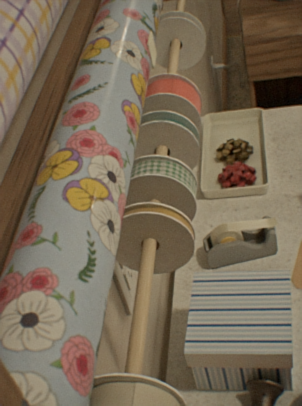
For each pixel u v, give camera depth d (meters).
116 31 0.463
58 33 0.538
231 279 0.789
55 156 0.352
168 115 0.579
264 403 0.709
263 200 1.020
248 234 0.934
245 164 1.056
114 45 0.447
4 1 0.241
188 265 0.944
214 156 1.133
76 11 0.584
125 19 0.480
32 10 0.253
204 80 1.832
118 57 0.435
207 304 0.766
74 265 0.289
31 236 0.302
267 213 0.994
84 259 0.295
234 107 2.599
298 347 0.794
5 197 0.380
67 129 0.371
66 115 0.387
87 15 0.572
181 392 0.780
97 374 0.562
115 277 0.641
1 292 0.281
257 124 1.181
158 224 0.479
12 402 0.159
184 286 0.914
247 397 0.755
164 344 0.882
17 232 0.318
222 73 2.655
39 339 0.255
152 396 0.364
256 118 1.194
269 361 0.703
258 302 0.752
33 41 0.248
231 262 0.921
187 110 0.611
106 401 0.361
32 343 0.253
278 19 1.888
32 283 0.277
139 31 0.478
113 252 0.322
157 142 0.581
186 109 0.610
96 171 0.342
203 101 1.746
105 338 0.598
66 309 0.270
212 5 2.457
